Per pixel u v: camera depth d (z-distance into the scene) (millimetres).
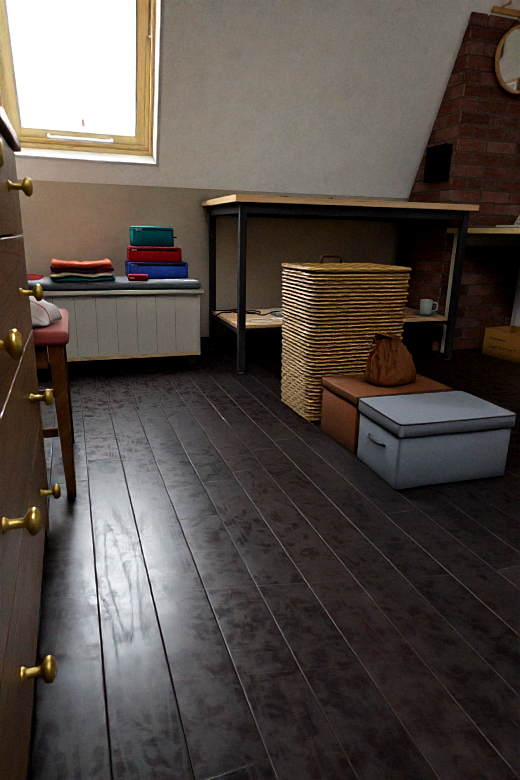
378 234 3593
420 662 931
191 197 3139
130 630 991
